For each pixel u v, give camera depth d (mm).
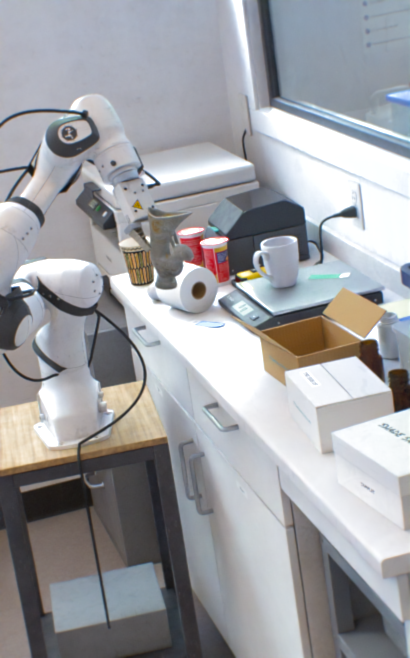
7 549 4398
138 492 4088
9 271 2882
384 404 2528
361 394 2526
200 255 3683
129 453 3194
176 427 3512
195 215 3937
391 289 3334
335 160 3552
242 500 3014
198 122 4364
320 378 2628
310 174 3793
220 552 3339
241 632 3311
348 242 3552
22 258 2903
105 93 4263
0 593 4138
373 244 3461
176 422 3499
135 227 2983
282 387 2862
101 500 4371
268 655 3098
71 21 4182
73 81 4228
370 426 2383
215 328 3271
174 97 4323
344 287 3258
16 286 2943
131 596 3476
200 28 4290
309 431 2584
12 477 3169
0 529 4532
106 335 3937
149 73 4284
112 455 3189
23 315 2901
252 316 3215
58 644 3378
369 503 2312
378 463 2243
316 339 2983
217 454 3145
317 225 3747
